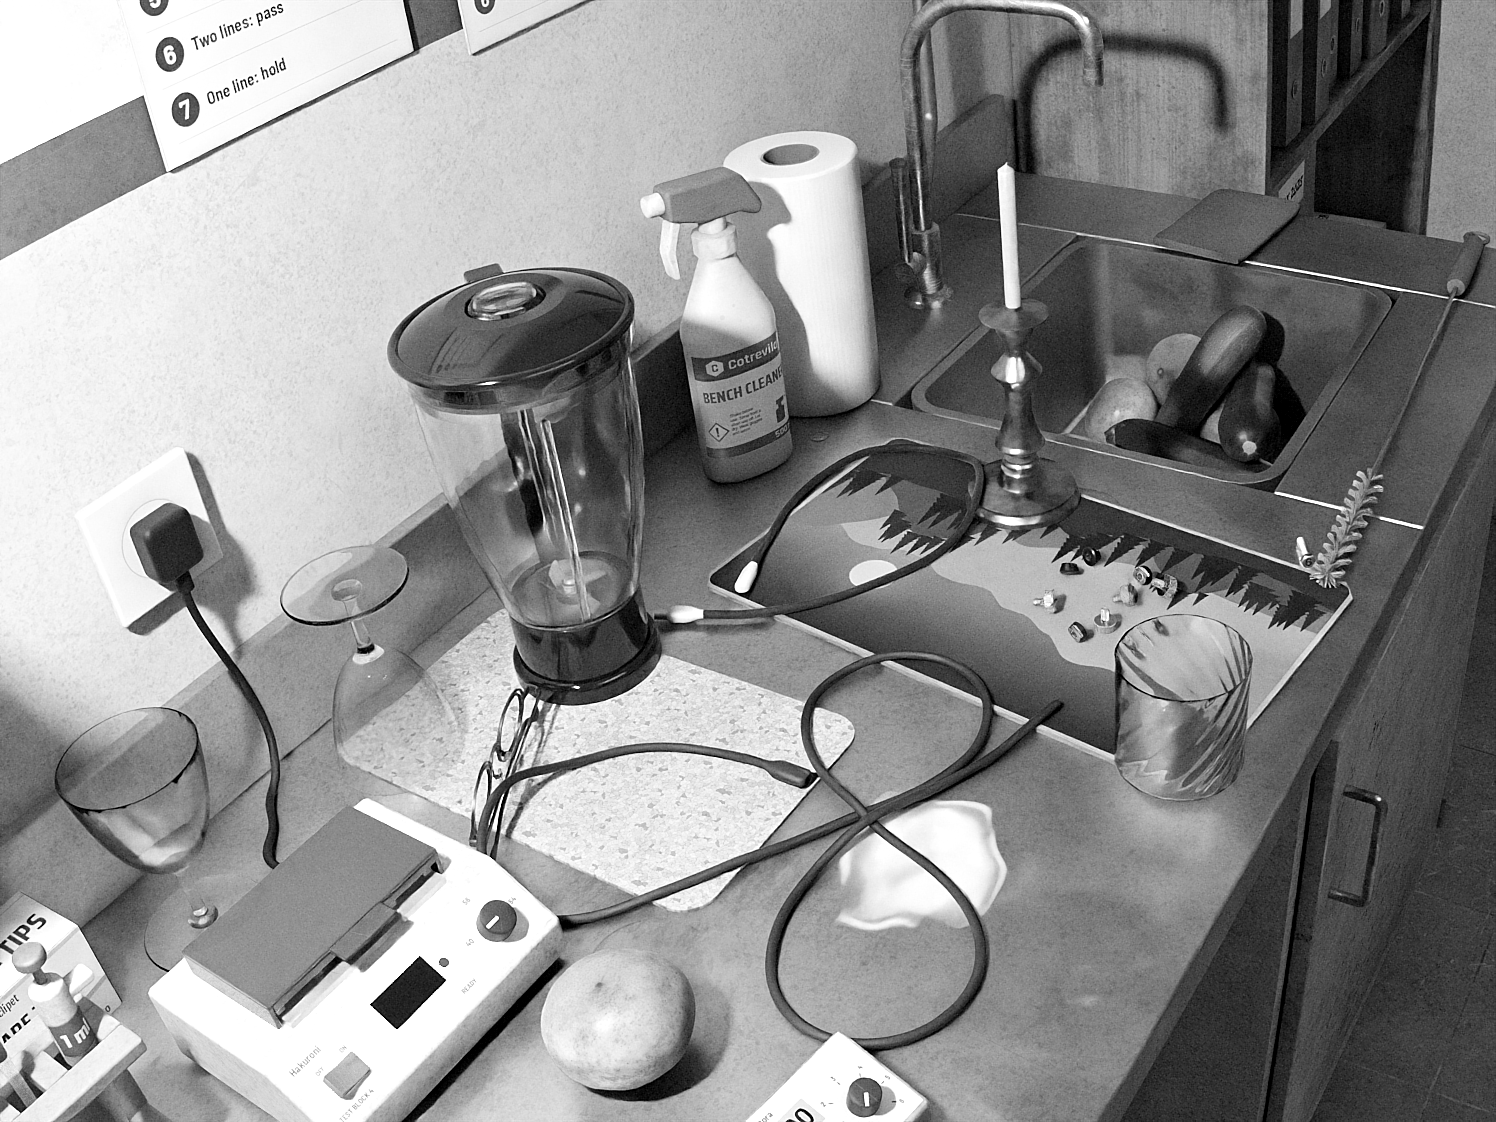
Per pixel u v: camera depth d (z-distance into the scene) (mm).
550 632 1052
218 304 958
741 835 958
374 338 1075
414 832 907
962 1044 813
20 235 831
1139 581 1106
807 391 1347
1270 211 1585
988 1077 793
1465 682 2286
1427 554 1327
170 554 930
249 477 1012
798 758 1009
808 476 1288
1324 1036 1508
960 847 930
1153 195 1670
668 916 914
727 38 1319
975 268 1569
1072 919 874
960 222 1666
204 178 926
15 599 883
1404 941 1910
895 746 1011
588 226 1232
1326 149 2388
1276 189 2055
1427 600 1355
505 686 1106
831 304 1304
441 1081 831
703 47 1295
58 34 817
